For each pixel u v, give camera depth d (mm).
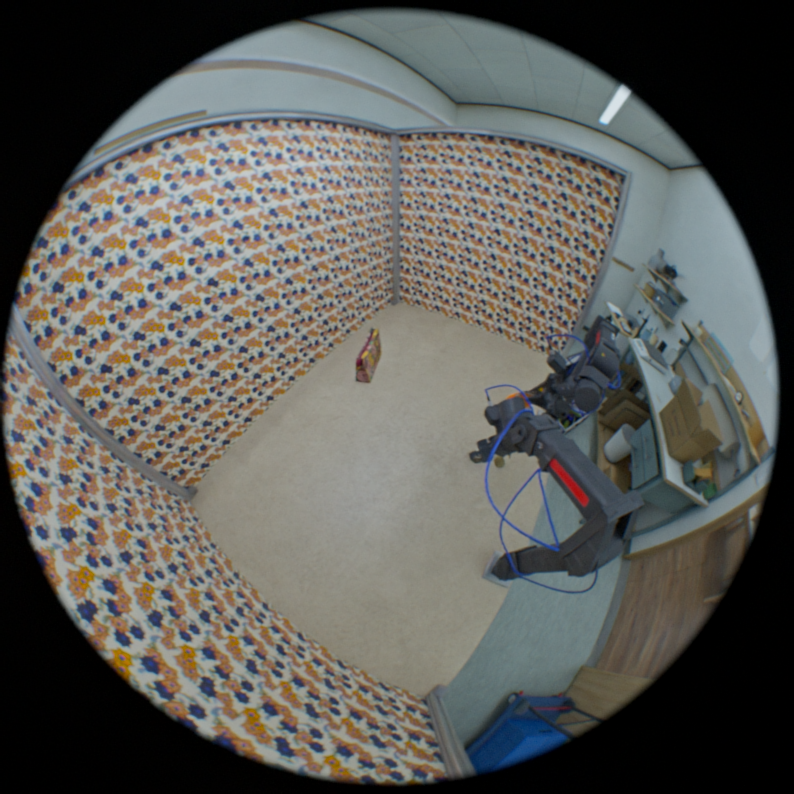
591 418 1751
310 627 381
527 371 962
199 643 123
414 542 550
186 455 560
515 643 715
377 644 360
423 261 1079
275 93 370
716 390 412
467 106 1302
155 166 137
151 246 258
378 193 784
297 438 764
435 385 911
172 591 180
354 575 490
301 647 294
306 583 466
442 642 356
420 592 458
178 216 275
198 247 370
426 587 466
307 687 165
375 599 447
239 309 573
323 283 823
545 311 892
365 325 1192
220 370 598
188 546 353
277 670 175
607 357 353
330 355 1041
